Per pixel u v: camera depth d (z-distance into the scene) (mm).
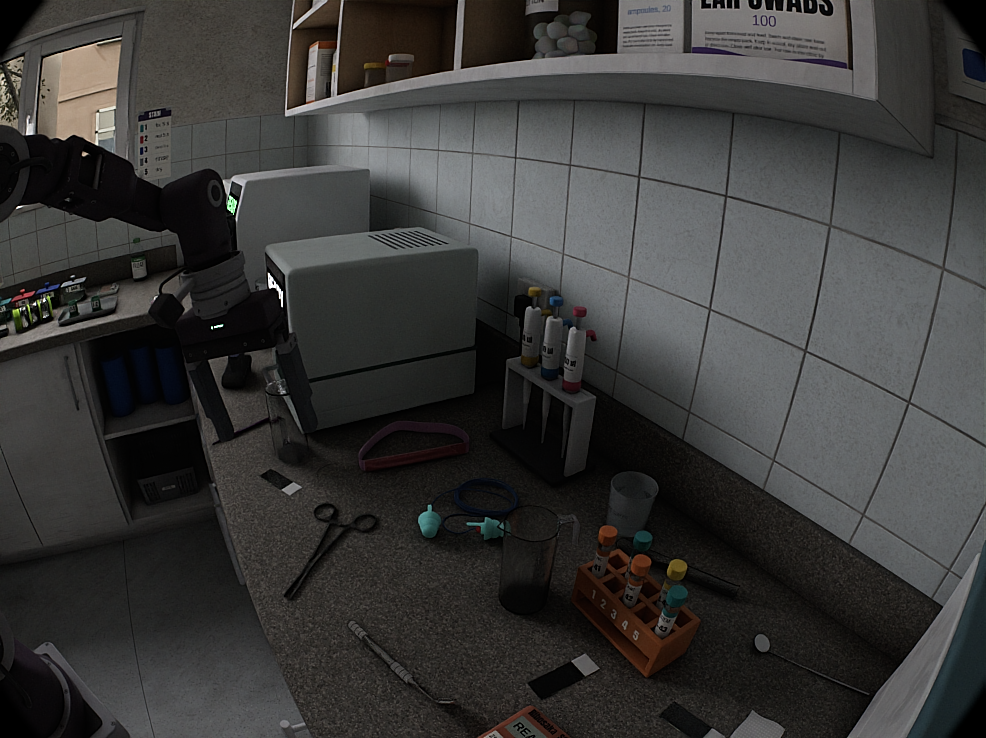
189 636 1384
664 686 482
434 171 1211
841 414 532
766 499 625
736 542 675
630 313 802
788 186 532
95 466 1502
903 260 427
